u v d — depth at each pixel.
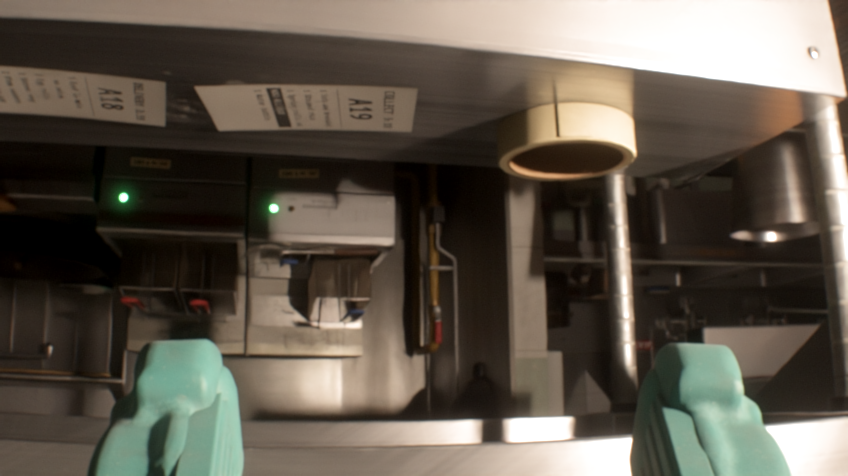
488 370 2.293
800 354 0.600
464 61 0.404
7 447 0.313
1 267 2.426
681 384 0.129
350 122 0.490
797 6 0.456
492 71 0.417
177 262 2.260
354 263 2.455
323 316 2.603
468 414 2.222
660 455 0.123
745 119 0.490
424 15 0.388
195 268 2.554
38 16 0.340
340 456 0.349
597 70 0.416
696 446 0.118
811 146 0.501
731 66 0.430
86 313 2.736
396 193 3.215
